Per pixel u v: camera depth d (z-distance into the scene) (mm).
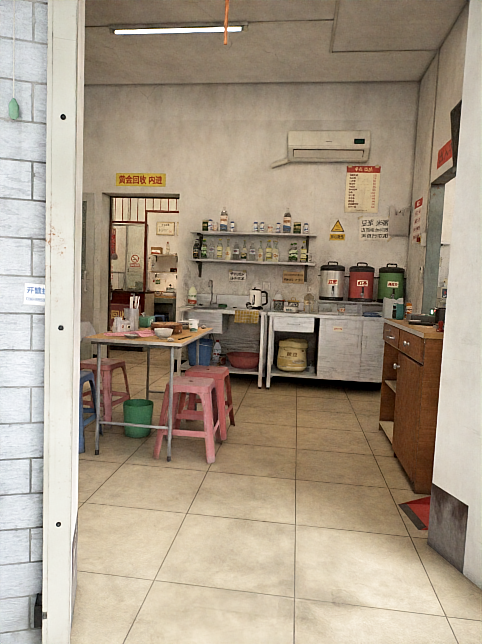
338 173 5142
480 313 1731
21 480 1249
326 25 3988
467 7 3571
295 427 3561
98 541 1906
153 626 1451
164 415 2817
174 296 8392
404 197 5072
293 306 4798
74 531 1476
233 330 5422
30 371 1230
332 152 4971
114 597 1575
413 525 2145
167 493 2364
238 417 3764
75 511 1517
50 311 1179
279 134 5191
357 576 1747
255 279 5345
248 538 1976
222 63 4756
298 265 5271
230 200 5315
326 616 1527
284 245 5275
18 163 1180
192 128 5309
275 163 5169
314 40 4238
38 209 1201
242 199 5297
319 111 5119
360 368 4680
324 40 4231
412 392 2559
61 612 1253
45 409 1197
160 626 1452
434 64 4429
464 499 1790
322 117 5120
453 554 1838
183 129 5323
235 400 4310
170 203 8720
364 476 2684
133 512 2156
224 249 5365
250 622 1486
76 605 1529
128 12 3918
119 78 5214
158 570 1732
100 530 1990
